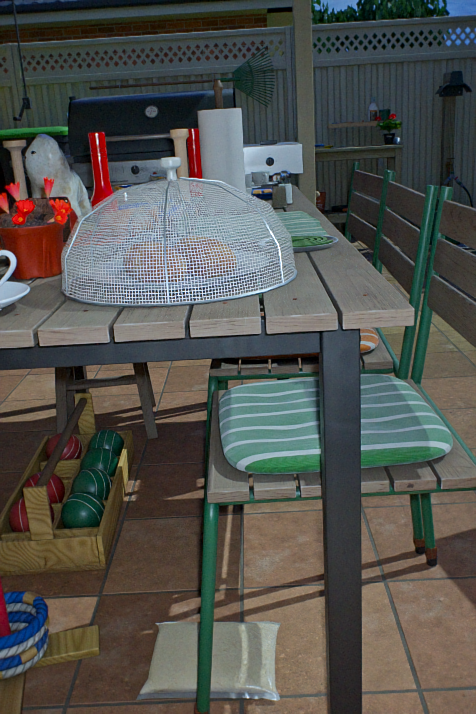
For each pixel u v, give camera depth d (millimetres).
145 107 3342
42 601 1325
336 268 977
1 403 2660
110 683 1257
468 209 1147
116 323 754
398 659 1272
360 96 6105
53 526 1663
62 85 6079
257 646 1276
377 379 1283
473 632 1328
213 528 1006
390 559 1565
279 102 6098
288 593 1471
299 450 1020
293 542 1651
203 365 2956
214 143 1622
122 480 1893
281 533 1691
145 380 2213
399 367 1445
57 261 1040
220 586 1507
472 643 1300
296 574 1532
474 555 1561
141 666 1293
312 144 3802
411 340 1419
